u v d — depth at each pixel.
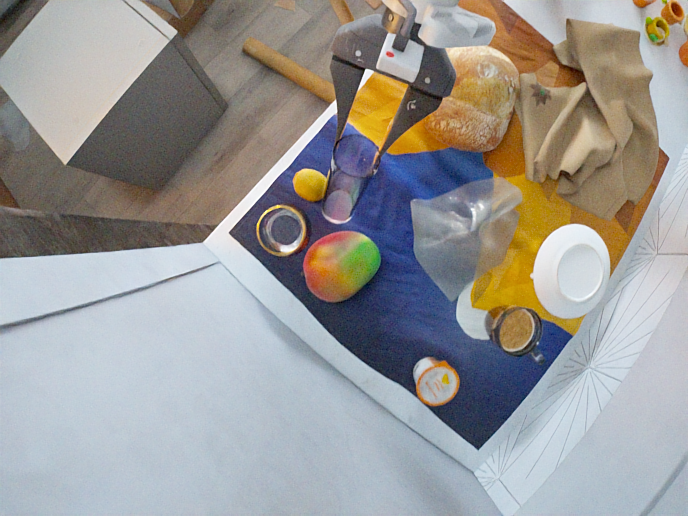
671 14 0.774
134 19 1.046
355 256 0.602
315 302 0.657
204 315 0.423
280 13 1.804
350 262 0.596
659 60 0.783
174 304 0.385
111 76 1.004
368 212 0.698
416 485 0.379
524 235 0.681
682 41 0.799
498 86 0.655
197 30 1.781
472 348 0.635
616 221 0.691
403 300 0.659
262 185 0.708
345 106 0.490
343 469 0.314
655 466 0.111
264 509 0.193
